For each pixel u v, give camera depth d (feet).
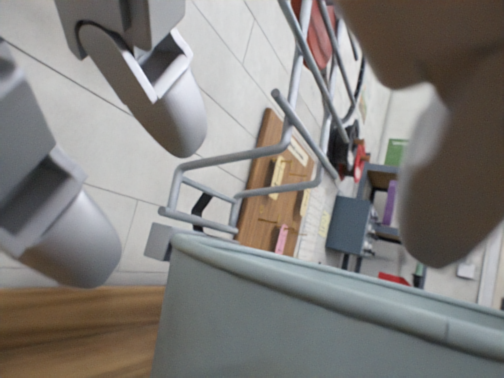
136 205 1.781
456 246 0.205
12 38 1.155
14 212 0.295
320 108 4.212
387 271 8.541
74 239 0.312
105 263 0.351
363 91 6.248
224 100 2.336
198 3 1.949
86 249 0.325
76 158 1.435
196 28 1.965
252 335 0.552
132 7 0.306
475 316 1.579
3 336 1.191
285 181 3.396
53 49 1.280
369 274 8.681
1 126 0.215
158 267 2.007
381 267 8.612
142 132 1.733
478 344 0.396
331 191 5.379
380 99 8.131
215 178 2.394
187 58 0.411
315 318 0.492
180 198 2.087
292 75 1.137
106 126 1.540
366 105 6.707
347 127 4.444
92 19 0.321
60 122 1.349
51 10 1.251
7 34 1.140
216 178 2.406
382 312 0.441
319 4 1.243
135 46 0.341
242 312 0.575
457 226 0.191
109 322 1.612
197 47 2.000
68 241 0.308
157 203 1.914
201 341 0.640
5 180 0.238
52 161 0.303
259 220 2.982
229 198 1.572
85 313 1.482
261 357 0.535
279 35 2.908
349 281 1.786
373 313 0.446
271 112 2.862
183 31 1.876
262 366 0.531
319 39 1.425
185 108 0.412
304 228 4.400
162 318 0.858
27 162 0.250
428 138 0.184
